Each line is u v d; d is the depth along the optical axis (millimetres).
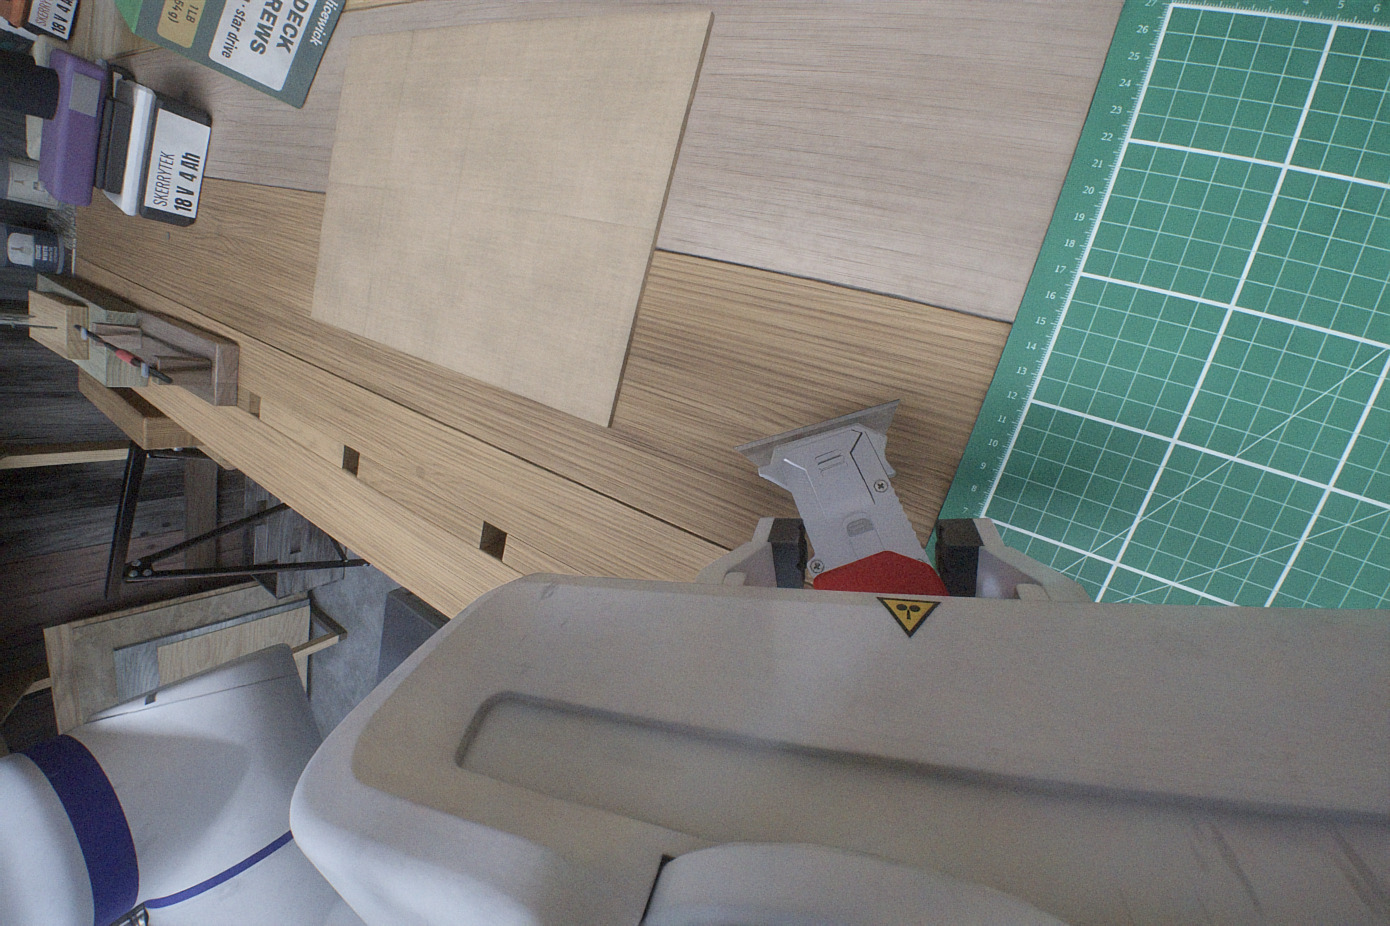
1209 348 146
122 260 504
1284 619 68
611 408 239
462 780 69
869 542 137
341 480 347
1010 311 170
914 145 177
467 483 292
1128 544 160
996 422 174
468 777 70
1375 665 58
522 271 254
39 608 1311
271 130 350
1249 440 144
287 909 361
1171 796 51
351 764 67
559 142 237
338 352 335
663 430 233
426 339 289
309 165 332
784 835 58
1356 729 51
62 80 306
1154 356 152
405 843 53
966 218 173
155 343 435
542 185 243
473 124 259
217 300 407
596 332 238
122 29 472
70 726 1360
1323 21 123
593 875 51
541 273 249
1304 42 126
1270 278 137
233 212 384
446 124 267
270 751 392
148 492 1501
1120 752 57
